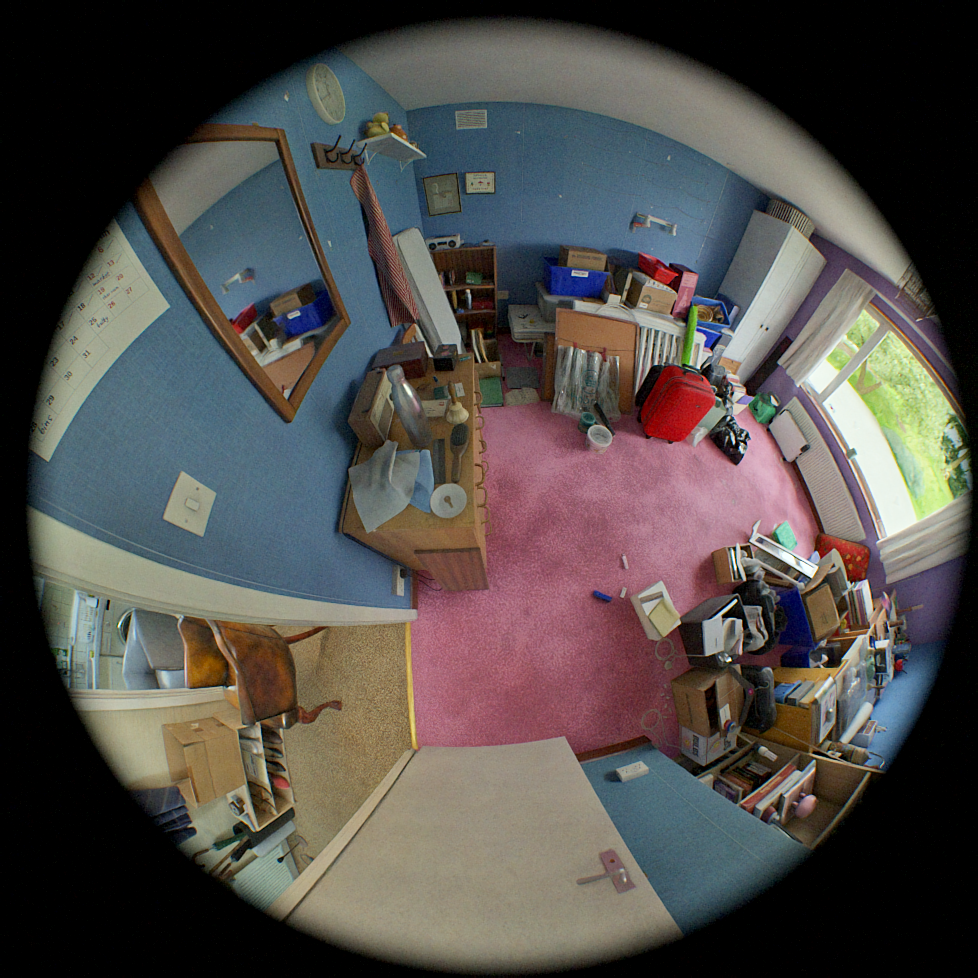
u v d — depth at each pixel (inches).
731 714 27.72
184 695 17.40
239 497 13.43
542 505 65.24
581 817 15.59
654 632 45.88
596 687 45.18
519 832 14.49
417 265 42.95
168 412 6.64
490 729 41.57
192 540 8.77
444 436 32.86
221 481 11.64
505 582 56.85
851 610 26.27
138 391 4.19
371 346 36.61
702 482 68.08
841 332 28.53
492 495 66.58
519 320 80.53
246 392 13.44
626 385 75.94
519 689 45.89
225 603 10.35
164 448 6.68
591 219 54.42
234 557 12.36
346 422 30.80
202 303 6.57
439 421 34.08
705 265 59.80
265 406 15.91
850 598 27.89
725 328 69.56
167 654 21.95
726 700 29.58
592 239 61.67
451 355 36.70
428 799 21.10
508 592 55.81
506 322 97.35
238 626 26.09
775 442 78.18
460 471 29.95
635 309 68.86
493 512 64.54
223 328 9.12
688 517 62.85
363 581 32.97
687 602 52.33
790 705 20.31
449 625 52.39
